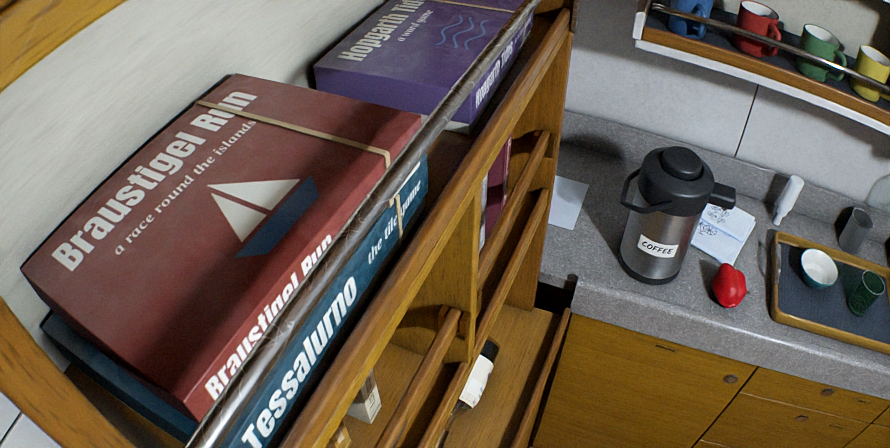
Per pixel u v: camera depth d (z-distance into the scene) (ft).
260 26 1.584
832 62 2.468
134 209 1.091
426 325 2.280
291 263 0.983
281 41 1.707
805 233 4.056
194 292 0.933
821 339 3.302
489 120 1.732
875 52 2.654
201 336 0.867
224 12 1.415
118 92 1.154
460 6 2.145
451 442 3.250
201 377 0.811
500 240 2.396
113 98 1.144
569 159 4.727
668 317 3.513
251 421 0.932
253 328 0.916
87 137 1.100
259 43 1.608
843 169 3.793
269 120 1.292
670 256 3.530
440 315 2.091
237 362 0.895
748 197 4.378
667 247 3.471
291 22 1.721
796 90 2.740
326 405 1.073
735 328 3.335
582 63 4.350
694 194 3.155
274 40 1.672
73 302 0.907
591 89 4.475
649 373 4.087
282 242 1.019
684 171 3.171
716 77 3.894
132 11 1.107
